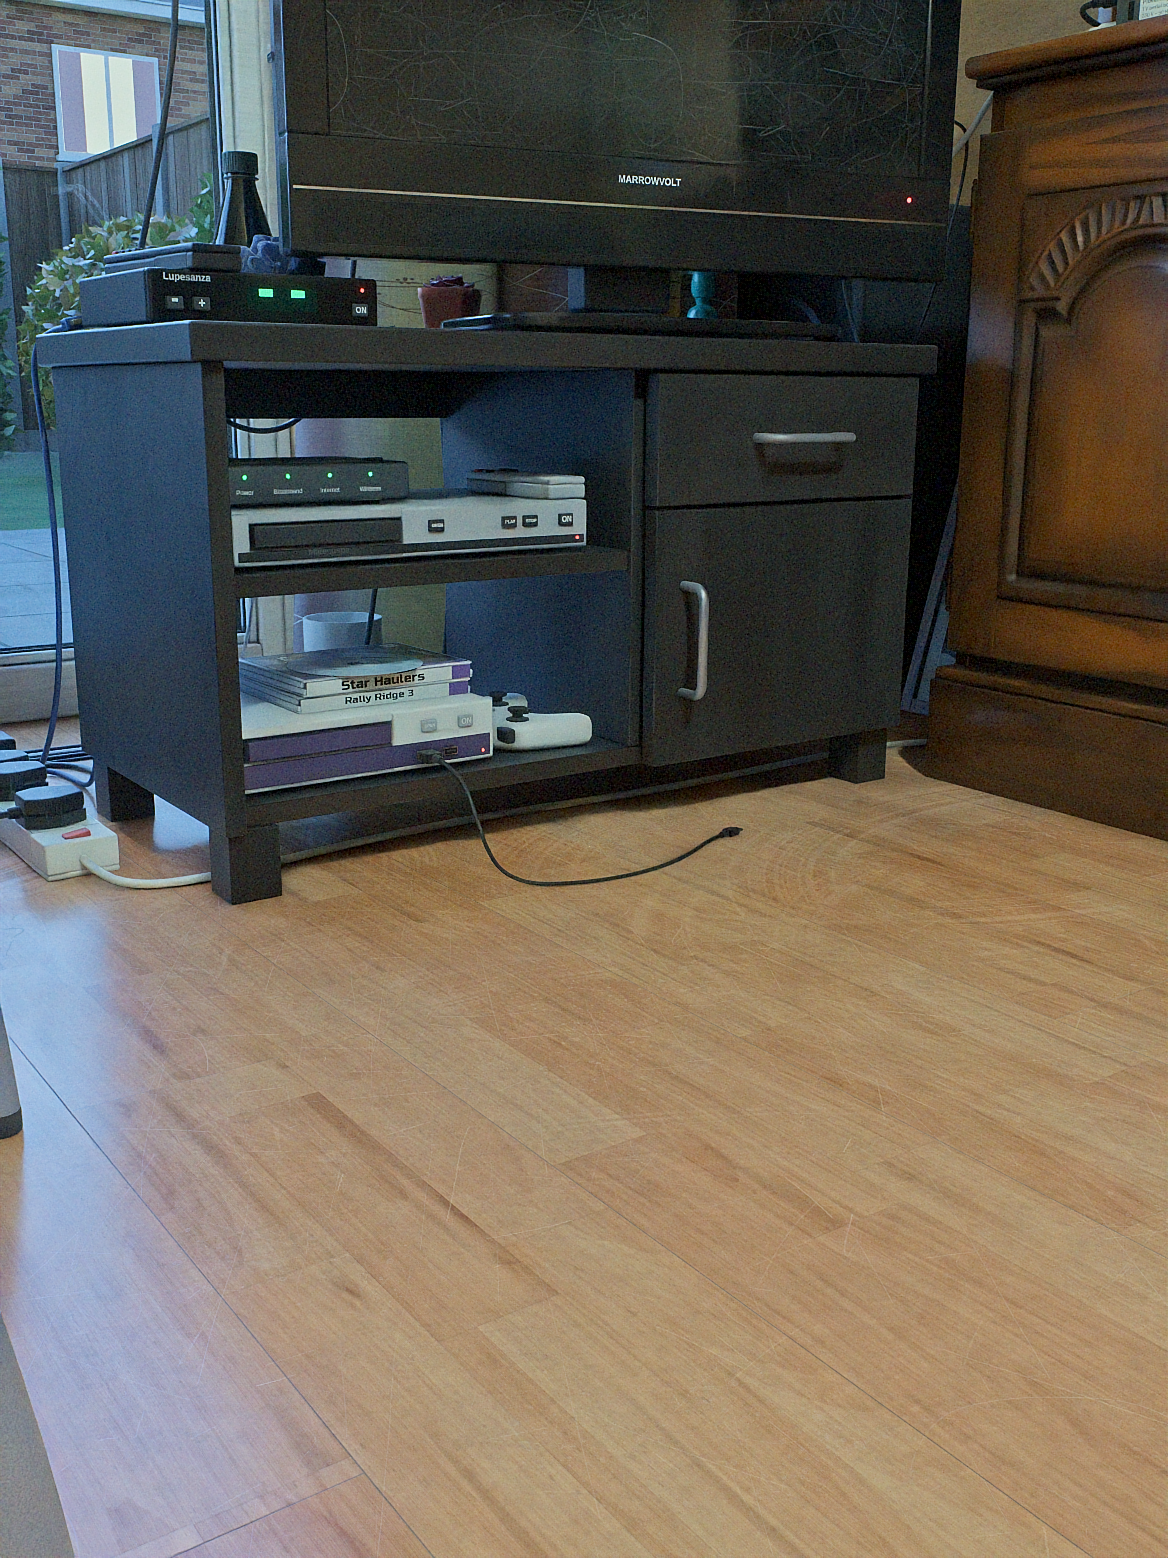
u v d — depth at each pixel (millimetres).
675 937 1151
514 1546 542
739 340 1368
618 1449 592
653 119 1361
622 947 1130
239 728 1176
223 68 1878
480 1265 716
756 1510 560
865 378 1472
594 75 1331
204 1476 576
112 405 1268
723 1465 583
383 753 1298
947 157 1482
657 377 1332
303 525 1210
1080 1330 669
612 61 1334
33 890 1250
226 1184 788
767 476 1425
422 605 1899
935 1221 757
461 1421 607
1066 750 1485
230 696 1167
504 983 1059
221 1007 1015
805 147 1426
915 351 1498
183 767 1247
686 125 1375
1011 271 1473
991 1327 671
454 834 1417
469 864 1327
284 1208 765
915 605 2037
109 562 1330
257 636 2057
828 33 1409
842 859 1348
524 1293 694
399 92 1269
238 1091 893
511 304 1929
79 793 1330
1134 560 1397
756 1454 589
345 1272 710
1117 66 1373
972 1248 733
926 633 1958
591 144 1344
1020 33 1991
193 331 1081
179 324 1093
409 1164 810
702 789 1584
